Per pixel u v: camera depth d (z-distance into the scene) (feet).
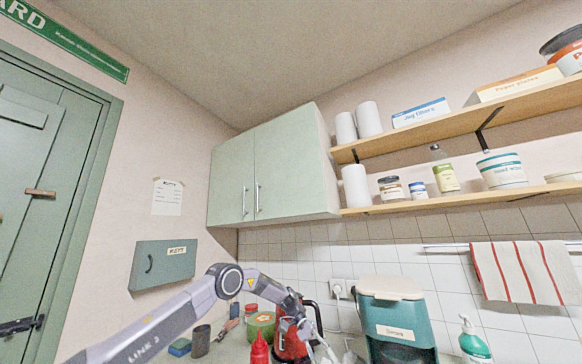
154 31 2.657
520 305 1.938
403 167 2.853
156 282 2.481
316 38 2.877
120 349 0.854
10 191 1.733
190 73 3.350
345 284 2.808
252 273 1.568
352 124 2.998
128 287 2.376
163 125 3.262
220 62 3.176
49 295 1.844
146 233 2.704
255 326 2.586
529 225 2.032
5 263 1.641
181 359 2.306
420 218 2.567
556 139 2.091
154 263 2.504
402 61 3.252
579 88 1.779
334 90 3.885
